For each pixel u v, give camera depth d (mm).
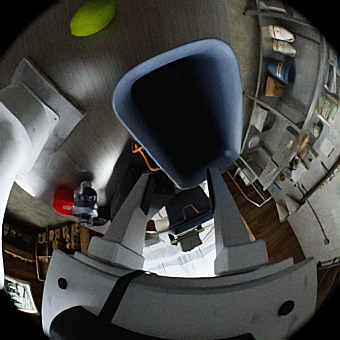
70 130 181
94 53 116
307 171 1059
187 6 81
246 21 441
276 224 1622
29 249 1339
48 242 1501
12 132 66
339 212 444
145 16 90
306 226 1104
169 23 111
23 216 1230
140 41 128
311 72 417
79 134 211
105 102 191
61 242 1614
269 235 1550
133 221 67
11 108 51
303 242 1122
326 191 727
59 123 160
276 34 344
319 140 741
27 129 86
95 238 51
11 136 65
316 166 880
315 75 386
